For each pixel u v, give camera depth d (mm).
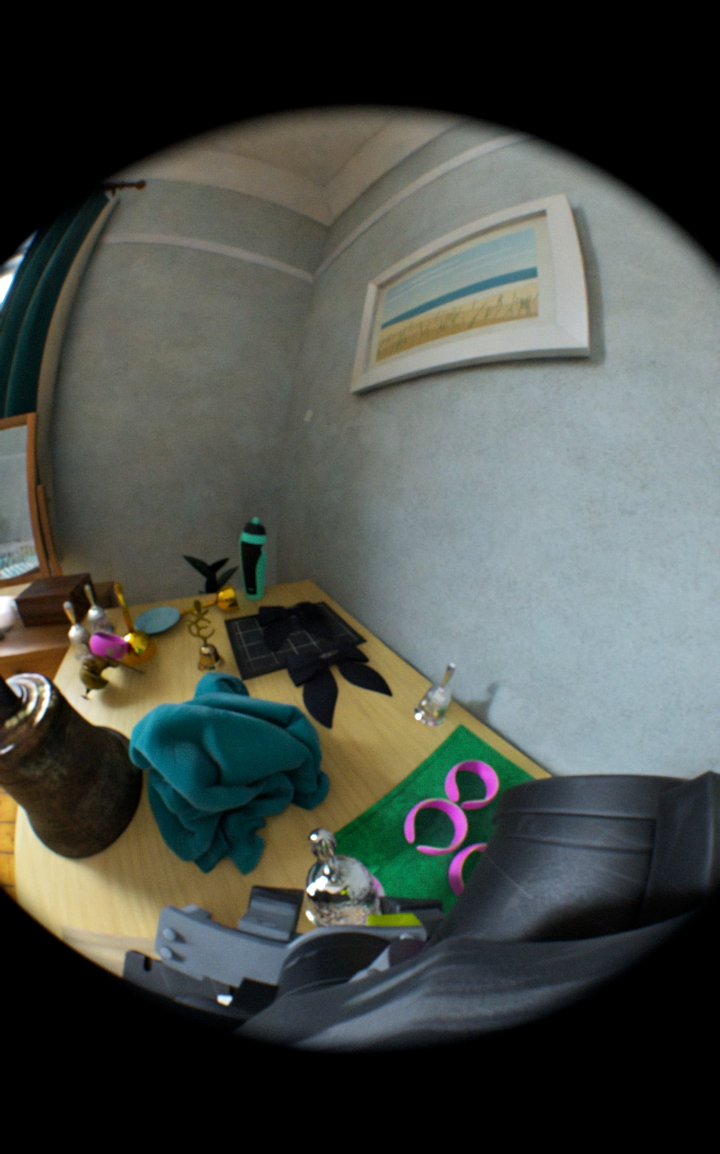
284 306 688
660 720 148
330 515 755
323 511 789
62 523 533
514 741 339
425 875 143
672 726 132
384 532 564
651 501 161
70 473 496
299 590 768
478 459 350
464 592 413
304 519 920
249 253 435
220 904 85
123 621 435
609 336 129
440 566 450
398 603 557
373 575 619
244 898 99
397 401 463
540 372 228
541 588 301
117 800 125
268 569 1260
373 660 507
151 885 72
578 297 118
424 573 484
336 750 300
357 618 704
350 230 404
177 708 179
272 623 562
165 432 696
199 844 119
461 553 409
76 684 241
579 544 249
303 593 753
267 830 177
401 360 390
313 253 568
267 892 57
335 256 502
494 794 213
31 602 296
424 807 224
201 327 560
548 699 293
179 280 380
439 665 477
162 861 102
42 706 92
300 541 975
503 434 305
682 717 122
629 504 186
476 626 400
